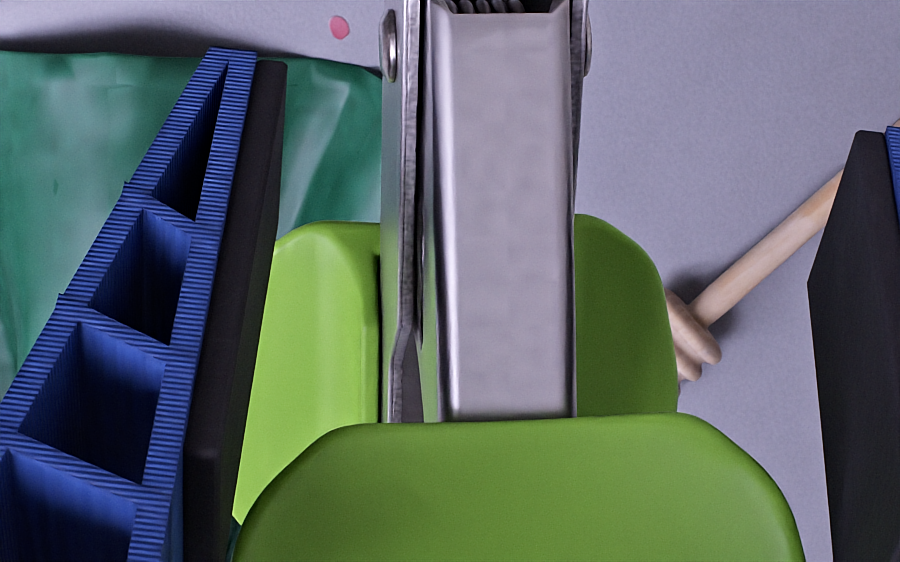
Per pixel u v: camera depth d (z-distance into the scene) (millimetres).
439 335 118
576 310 150
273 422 154
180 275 113
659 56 403
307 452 113
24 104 389
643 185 412
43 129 386
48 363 102
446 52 116
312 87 404
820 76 404
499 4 124
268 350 150
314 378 151
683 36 401
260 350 151
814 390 428
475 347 117
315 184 410
